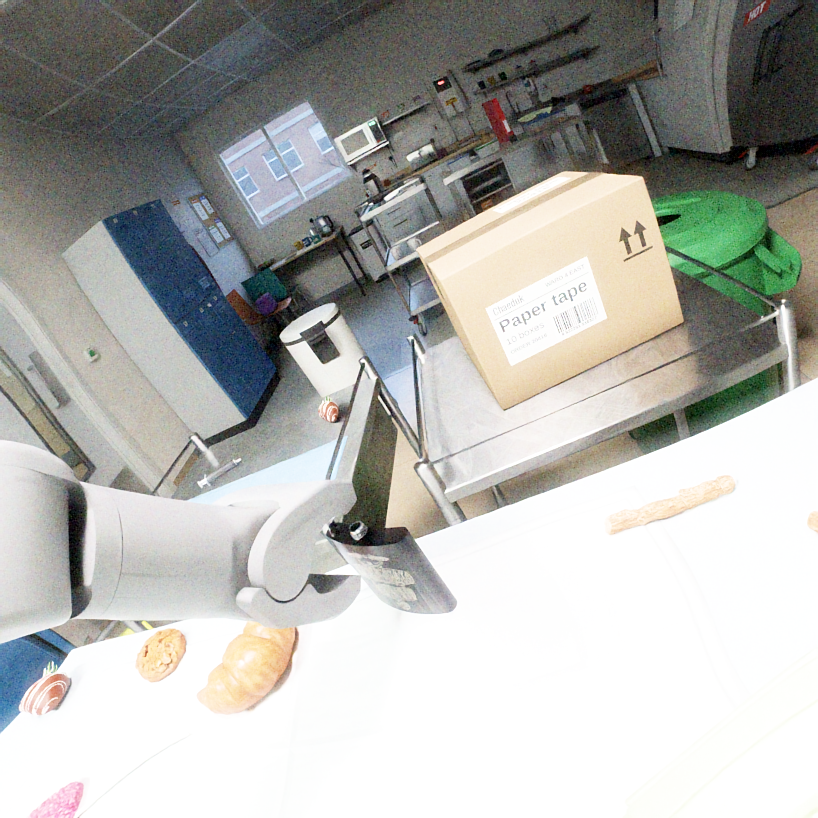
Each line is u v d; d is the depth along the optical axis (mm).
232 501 327
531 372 624
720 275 592
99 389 2964
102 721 497
